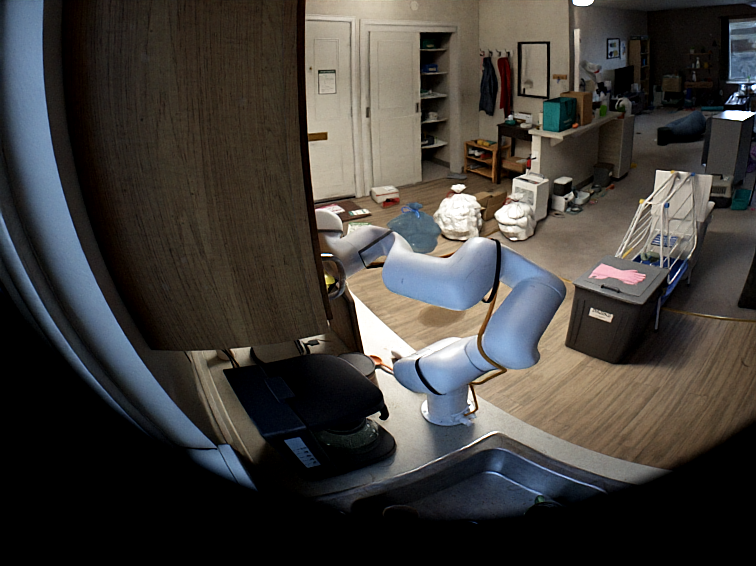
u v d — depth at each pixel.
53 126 0.212
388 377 0.624
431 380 0.386
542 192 3.286
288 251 0.412
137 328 0.227
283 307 0.385
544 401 0.967
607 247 2.571
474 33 5.282
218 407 0.302
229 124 0.397
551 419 0.815
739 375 0.597
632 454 0.391
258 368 0.365
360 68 4.179
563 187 3.834
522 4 4.767
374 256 0.611
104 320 0.162
